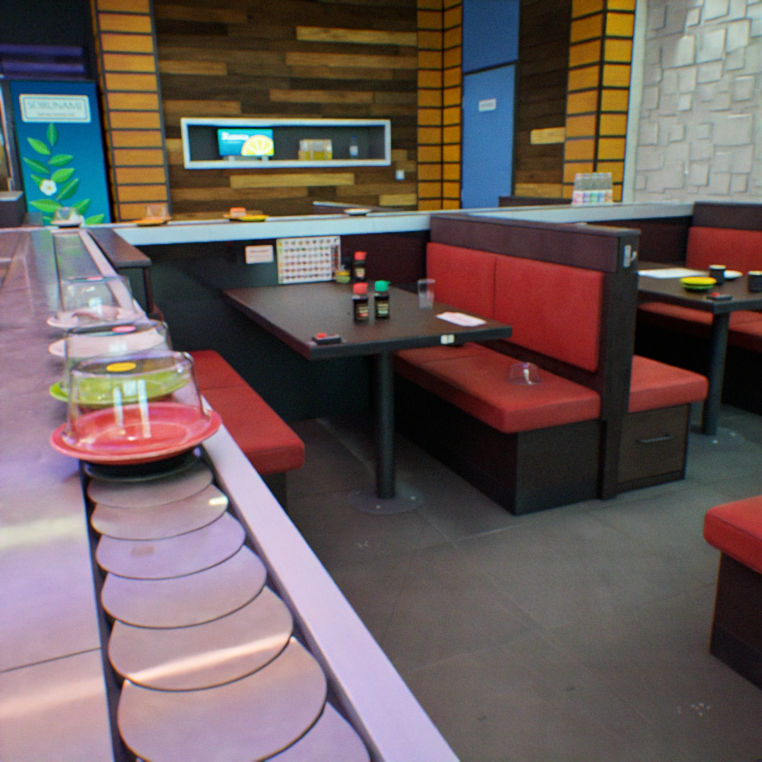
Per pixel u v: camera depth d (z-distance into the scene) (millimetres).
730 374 4193
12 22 6597
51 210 6205
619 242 2771
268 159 6779
